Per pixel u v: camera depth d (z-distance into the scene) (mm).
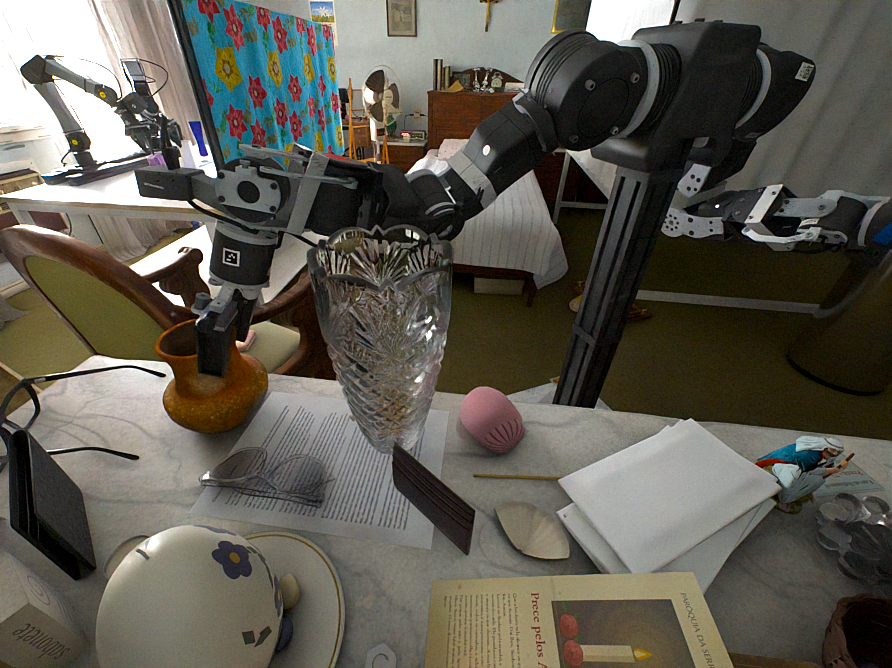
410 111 3798
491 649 285
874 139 1483
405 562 351
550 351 1931
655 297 2010
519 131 427
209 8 1233
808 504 406
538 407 515
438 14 3340
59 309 987
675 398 1668
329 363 1368
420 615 317
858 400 1680
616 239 587
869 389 1681
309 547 344
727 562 356
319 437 466
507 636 288
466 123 3472
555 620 286
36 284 924
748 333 2100
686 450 403
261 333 1318
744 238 643
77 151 1746
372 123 2759
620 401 1647
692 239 3278
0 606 248
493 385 1715
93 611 315
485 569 347
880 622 289
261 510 389
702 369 1836
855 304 1597
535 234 1987
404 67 3595
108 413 492
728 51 424
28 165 2298
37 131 2323
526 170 474
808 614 323
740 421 1565
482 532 375
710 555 325
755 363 1882
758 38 430
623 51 383
